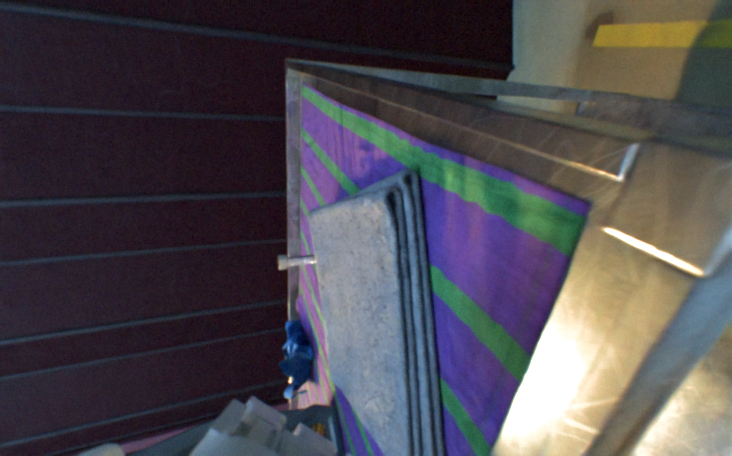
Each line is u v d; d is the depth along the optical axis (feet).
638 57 2.802
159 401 4.381
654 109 2.051
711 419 1.920
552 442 0.357
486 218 0.514
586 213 0.369
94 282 3.567
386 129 0.811
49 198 2.938
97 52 2.694
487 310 0.529
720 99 2.360
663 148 0.244
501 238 0.488
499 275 0.498
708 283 0.239
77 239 3.330
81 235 3.309
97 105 2.979
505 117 0.380
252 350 4.750
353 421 1.289
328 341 1.214
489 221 0.508
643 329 0.267
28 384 3.873
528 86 2.131
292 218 2.017
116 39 2.668
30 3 2.392
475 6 3.700
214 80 3.106
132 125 3.118
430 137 0.644
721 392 1.869
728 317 0.287
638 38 2.790
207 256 3.939
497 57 3.865
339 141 1.162
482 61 3.778
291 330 2.075
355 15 3.233
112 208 3.183
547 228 0.415
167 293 3.824
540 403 0.451
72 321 3.528
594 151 0.291
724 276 0.228
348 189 1.114
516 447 0.500
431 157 0.640
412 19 3.447
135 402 4.282
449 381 0.646
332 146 1.245
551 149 0.329
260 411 0.334
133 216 3.320
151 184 3.214
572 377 0.403
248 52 3.013
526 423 0.477
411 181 0.675
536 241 0.432
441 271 0.641
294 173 1.897
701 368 1.943
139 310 3.739
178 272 3.845
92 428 4.222
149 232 3.528
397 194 0.675
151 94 3.039
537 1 3.639
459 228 0.578
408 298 0.683
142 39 2.717
